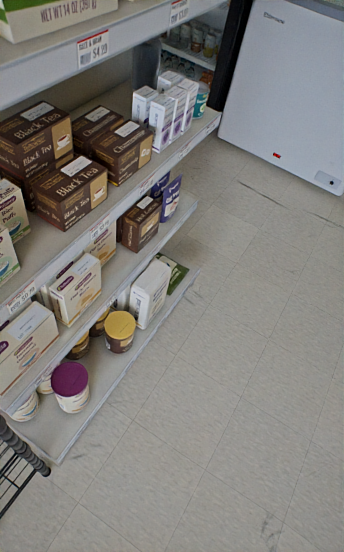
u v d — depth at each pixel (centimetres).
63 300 83.3
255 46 188.5
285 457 129.6
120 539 107.6
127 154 74.9
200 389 139.3
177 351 146.9
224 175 220.3
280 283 177.3
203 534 111.8
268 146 222.4
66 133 67.4
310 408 142.1
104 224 74.3
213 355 148.6
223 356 149.1
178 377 140.6
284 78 191.7
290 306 170.1
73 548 104.7
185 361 145.0
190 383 140.0
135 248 110.3
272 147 221.5
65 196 63.8
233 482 122.0
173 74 88.3
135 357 128.9
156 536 109.5
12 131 60.1
